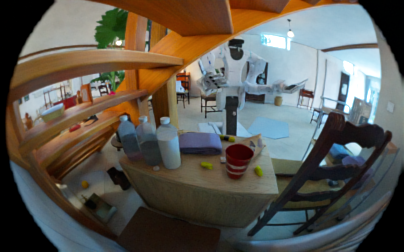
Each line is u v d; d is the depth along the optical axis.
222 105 1.032
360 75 2.269
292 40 2.953
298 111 3.533
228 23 0.359
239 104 1.062
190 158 0.574
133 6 0.169
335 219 0.400
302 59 3.246
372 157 0.157
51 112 0.218
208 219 0.596
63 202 0.186
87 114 0.348
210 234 0.490
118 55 0.226
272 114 3.067
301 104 3.805
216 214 0.537
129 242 0.347
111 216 0.584
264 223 0.480
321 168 0.264
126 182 0.905
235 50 0.817
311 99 3.774
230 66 0.883
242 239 0.543
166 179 0.450
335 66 2.675
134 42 0.574
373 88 1.754
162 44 0.585
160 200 0.603
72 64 0.116
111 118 0.720
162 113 1.138
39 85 0.084
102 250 0.125
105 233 0.347
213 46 0.546
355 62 1.829
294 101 4.029
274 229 0.572
